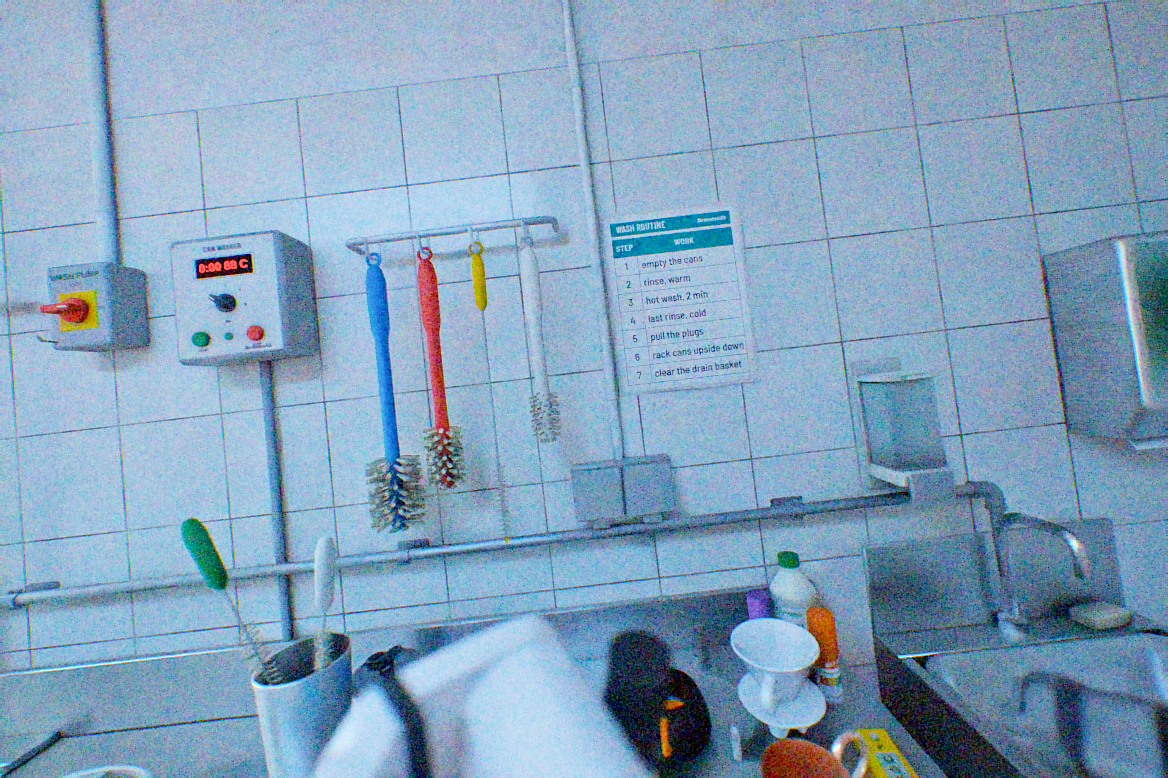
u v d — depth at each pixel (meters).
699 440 0.818
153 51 0.855
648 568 0.811
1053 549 0.790
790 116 0.840
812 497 0.813
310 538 0.818
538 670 0.214
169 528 0.820
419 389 0.826
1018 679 0.312
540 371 0.735
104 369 0.832
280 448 0.824
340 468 0.822
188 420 0.828
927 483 0.706
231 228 0.840
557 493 0.817
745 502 0.814
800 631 0.625
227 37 0.855
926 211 0.831
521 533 0.815
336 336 0.831
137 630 0.814
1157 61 0.838
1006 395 0.817
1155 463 0.810
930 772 0.507
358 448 0.823
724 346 0.820
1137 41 0.840
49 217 0.844
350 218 0.839
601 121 0.842
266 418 0.807
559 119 0.843
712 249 0.827
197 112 0.849
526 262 0.736
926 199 0.832
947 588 0.789
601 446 0.819
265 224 0.840
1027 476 0.811
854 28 0.845
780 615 0.701
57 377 0.833
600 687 0.709
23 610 0.817
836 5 0.847
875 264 0.828
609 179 0.838
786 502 0.806
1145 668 0.703
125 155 0.847
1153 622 0.740
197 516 0.821
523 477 0.819
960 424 0.816
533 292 0.736
